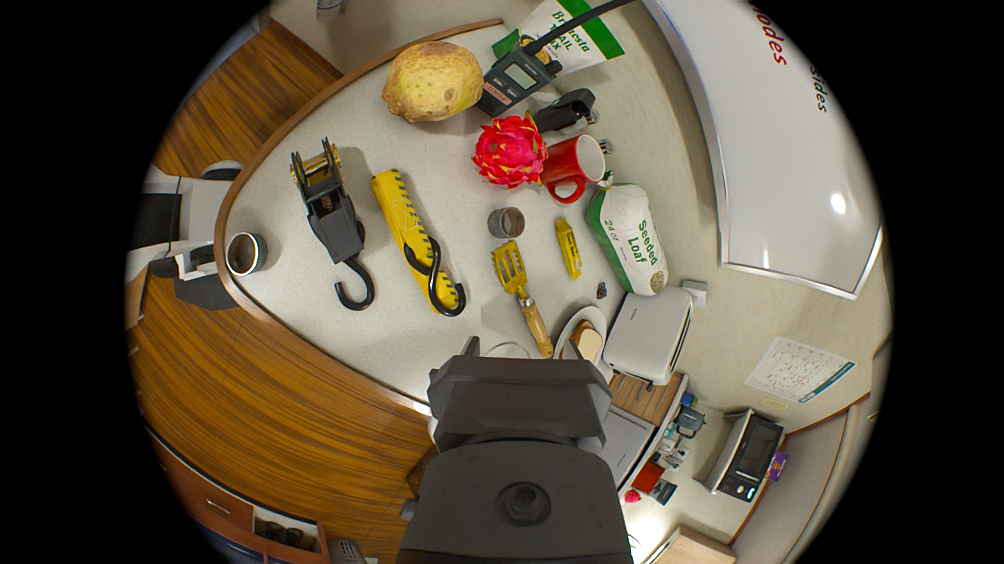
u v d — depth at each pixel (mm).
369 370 265
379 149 216
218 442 369
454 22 246
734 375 755
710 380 965
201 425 304
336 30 246
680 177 357
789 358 404
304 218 184
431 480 65
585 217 443
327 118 162
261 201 143
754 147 178
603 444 95
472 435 94
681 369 1113
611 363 583
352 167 203
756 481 524
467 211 306
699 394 1222
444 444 98
